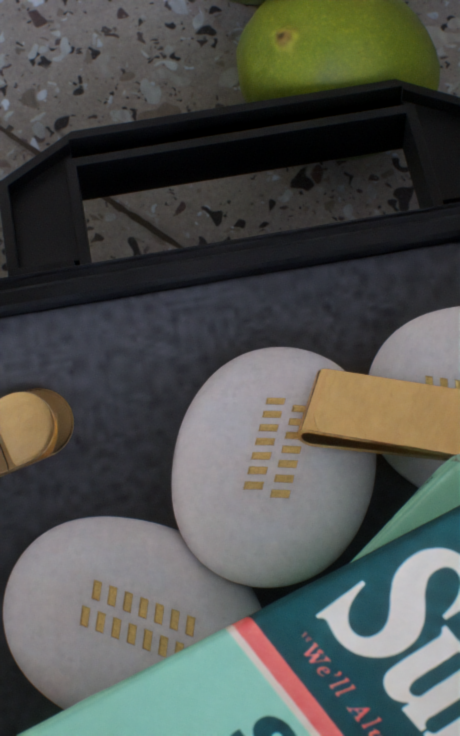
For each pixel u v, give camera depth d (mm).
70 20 533
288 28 461
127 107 524
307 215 512
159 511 373
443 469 315
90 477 376
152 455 378
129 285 384
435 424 345
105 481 376
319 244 387
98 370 384
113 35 532
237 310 389
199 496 349
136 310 388
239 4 536
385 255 393
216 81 527
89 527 356
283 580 346
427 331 363
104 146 451
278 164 457
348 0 465
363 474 357
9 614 351
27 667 348
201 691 268
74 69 528
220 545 345
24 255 432
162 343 386
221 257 386
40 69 528
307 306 389
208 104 524
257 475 350
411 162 451
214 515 347
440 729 262
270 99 450
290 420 358
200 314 388
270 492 348
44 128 521
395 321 388
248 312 388
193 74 527
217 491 349
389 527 313
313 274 392
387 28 464
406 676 265
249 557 344
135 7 535
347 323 388
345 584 270
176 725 266
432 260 393
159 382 383
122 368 384
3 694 360
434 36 532
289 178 516
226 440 355
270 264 386
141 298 389
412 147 446
